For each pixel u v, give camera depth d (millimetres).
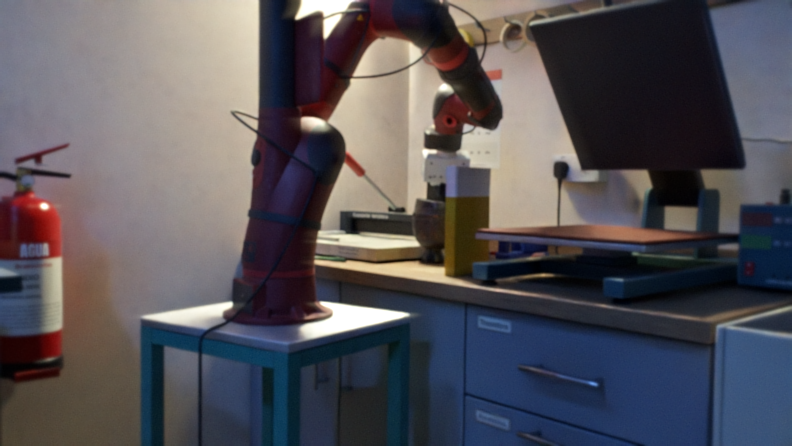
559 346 1366
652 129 1587
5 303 1588
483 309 1498
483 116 1882
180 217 2004
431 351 1610
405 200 2557
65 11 1781
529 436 1369
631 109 1589
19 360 1598
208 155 2050
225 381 2121
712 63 1410
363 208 2433
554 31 1592
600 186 2006
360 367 1790
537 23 1608
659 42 1453
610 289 1279
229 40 2076
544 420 1395
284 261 1362
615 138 1664
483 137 2303
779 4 1663
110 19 1853
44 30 1752
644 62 1500
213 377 2094
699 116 1497
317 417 1923
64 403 1824
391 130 2499
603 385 1300
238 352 1252
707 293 1434
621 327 1243
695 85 1461
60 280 1670
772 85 1678
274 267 1272
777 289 1506
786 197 1559
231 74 2086
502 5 2237
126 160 1897
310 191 1361
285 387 1190
